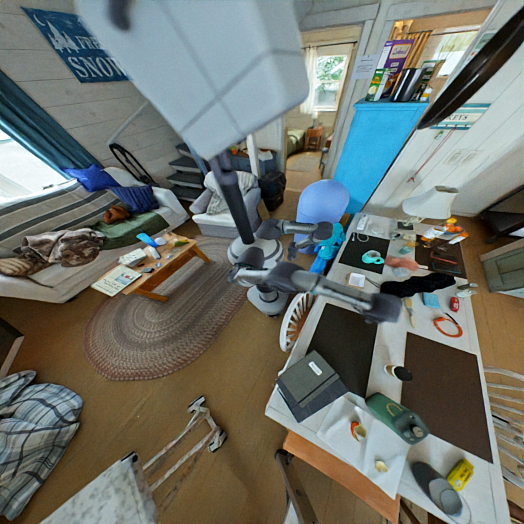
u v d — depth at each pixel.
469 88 0.406
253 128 0.215
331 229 0.670
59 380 1.344
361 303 0.313
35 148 1.637
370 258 1.039
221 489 0.950
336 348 0.788
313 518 0.691
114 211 1.961
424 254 1.136
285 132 2.658
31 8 1.381
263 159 2.431
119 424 1.152
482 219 2.372
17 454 0.990
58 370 1.391
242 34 0.144
